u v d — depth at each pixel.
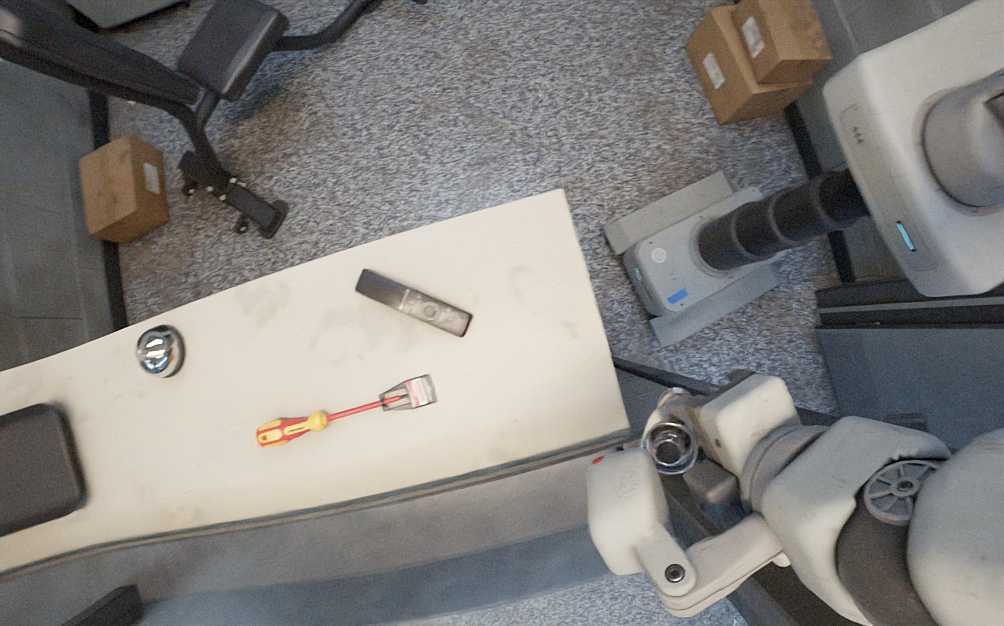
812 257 1.485
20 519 0.538
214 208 1.496
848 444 0.150
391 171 1.498
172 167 1.504
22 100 1.196
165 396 0.555
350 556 0.492
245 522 0.548
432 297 0.540
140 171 1.351
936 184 0.427
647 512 0.194
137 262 1.489
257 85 1.515
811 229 0.768
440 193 1.495
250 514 0.548
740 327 1.476
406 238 0.562
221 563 0.491
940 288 0.474
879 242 1.234
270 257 1.488
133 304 1.483
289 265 1.487
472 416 0.554
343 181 1.498
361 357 0.557
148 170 1.399
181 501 0.549
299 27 1.524
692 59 1.494
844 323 1.346
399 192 1.495
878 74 0.434
